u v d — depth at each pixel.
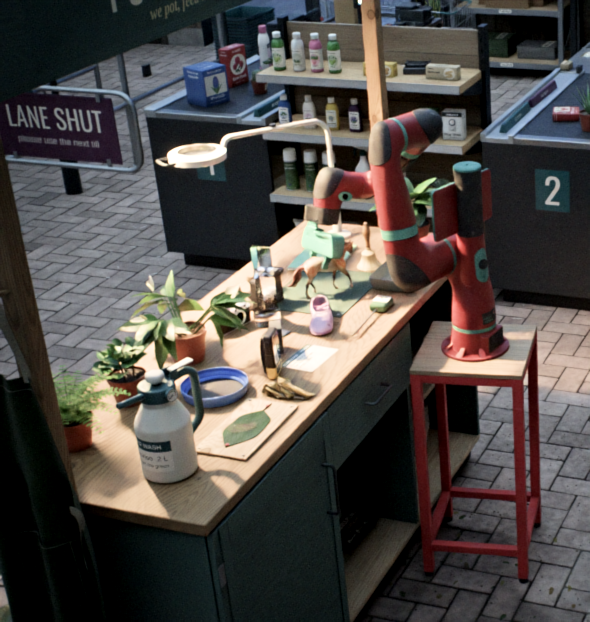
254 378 3.498
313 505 3.390
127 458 3.134
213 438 3.193
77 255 6.775
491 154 5.694
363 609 3.967
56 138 6.561
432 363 3.824
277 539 3.212
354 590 3.903
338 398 3.462
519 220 5.792
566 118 5.826
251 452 3.126
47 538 2.833
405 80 5.598
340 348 3.649
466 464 4.746
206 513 2.903
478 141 5.782
